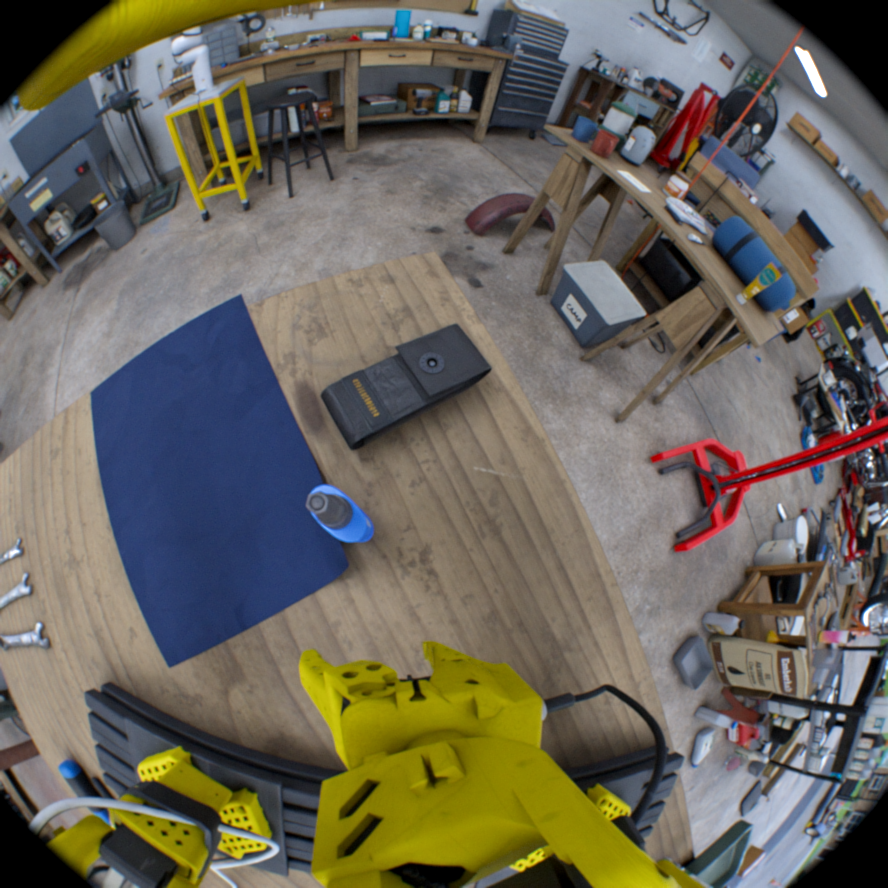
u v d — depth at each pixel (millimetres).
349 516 166
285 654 196
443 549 236
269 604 204
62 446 196
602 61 1368
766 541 1301
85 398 215
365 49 936
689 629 1094
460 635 219
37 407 885
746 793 747
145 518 202
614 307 1207
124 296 1146
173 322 1148
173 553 199
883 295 1143
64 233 942
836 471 1718
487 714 76
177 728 143
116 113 600
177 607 188
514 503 254
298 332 270
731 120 924
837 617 637
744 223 583
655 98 1699
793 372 1902
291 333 268
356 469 244
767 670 722
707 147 1126
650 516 1217
